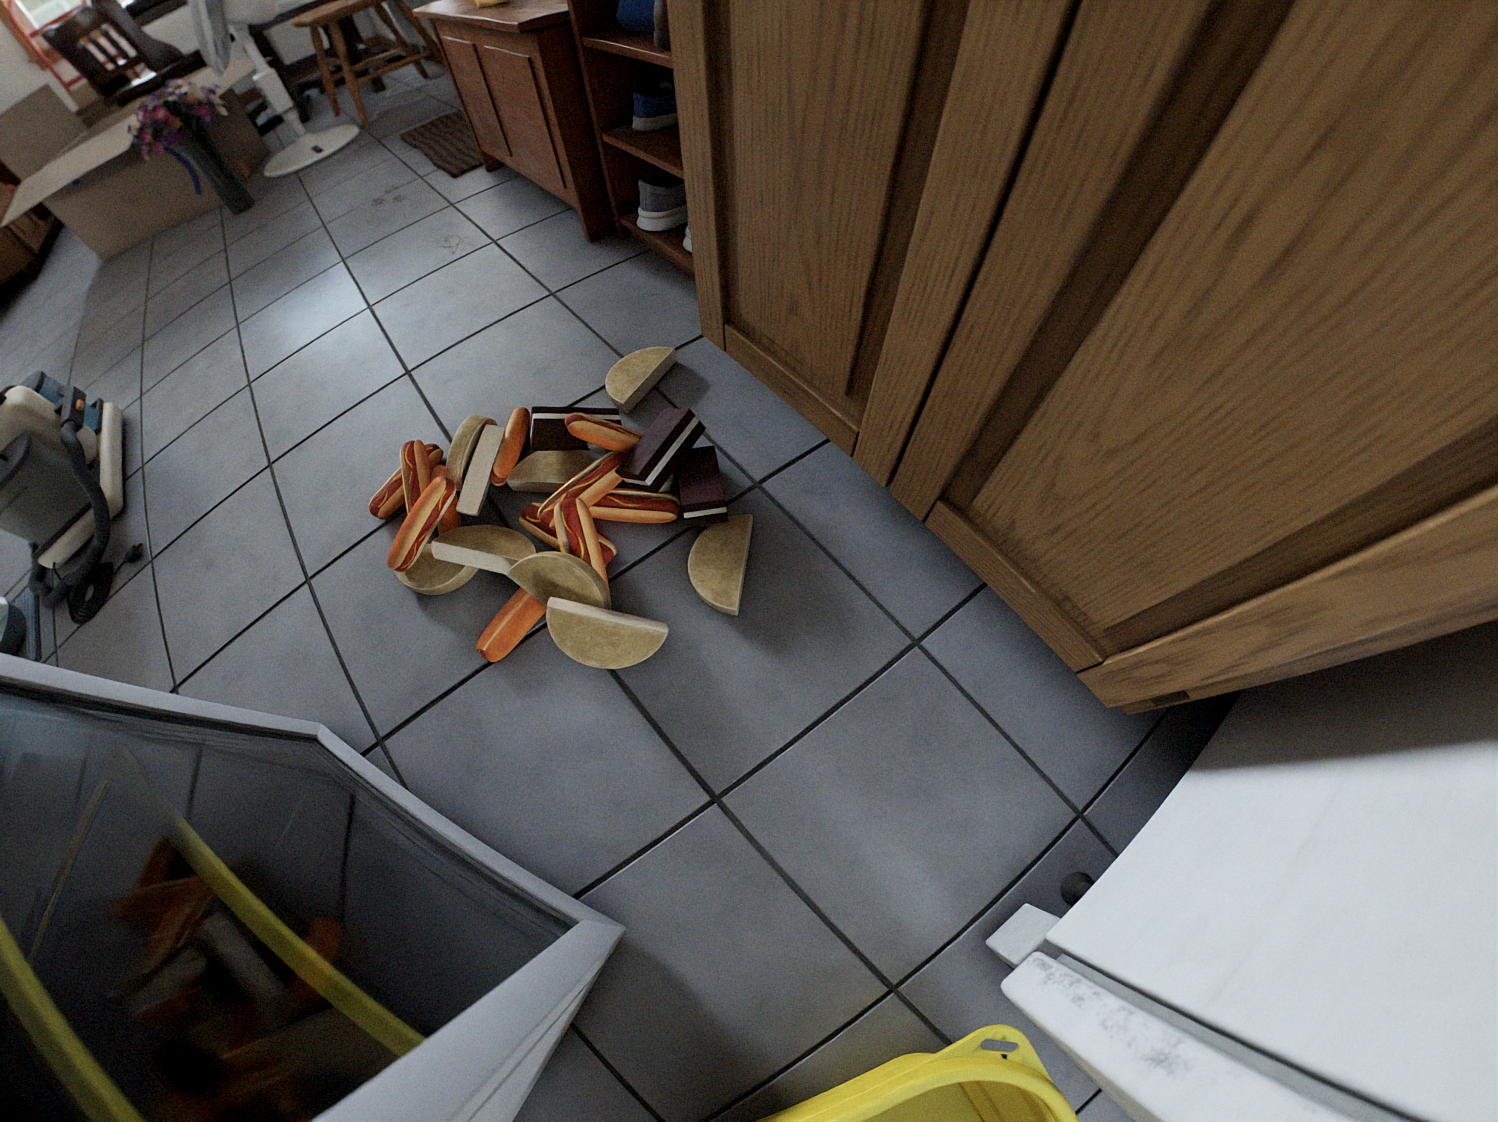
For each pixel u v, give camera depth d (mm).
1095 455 336
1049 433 358
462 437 648
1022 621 655
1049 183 226
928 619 654
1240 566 293
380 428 764
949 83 226
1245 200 161
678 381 794
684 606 656
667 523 699
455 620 643
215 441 765
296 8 1077
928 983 492
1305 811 296
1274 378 203
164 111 730
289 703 591
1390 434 168
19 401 511
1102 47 154
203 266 1031
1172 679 396
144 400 822
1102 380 293
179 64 975
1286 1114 134
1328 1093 132
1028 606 514
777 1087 446
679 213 850
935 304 355
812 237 402
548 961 352
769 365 607
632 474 637
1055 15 155
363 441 754
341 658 621
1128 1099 229
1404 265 125
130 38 771
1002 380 357
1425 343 135
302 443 756
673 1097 439
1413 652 306
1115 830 554
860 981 495
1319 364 180
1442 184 96
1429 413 148
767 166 374
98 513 610
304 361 837
